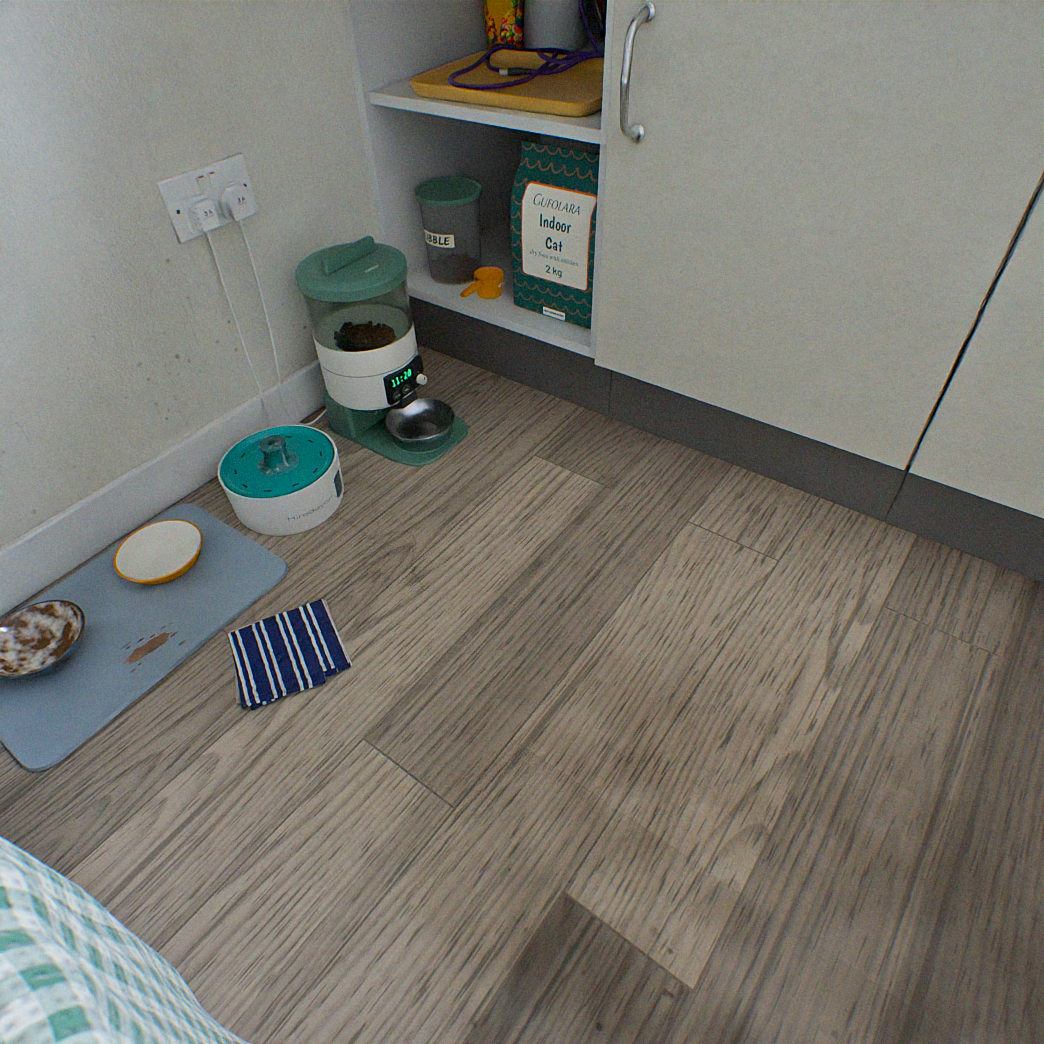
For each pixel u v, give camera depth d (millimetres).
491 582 1055
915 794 797
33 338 949
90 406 1048
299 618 1012
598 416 1339
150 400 1120
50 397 997
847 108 761
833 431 991
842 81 750
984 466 891
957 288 795
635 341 1111
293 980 696
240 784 846
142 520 1180
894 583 1015
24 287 917
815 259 872
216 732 898
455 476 1234
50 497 1055
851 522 1106
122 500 1136
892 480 1053
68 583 1091
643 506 1156
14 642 992
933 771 815
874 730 855
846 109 762
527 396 1398
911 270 813
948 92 701
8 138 840
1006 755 824
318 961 707
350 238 1308
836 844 762
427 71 1271
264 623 999
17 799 846
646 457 1245
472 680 934
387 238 1356
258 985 695
